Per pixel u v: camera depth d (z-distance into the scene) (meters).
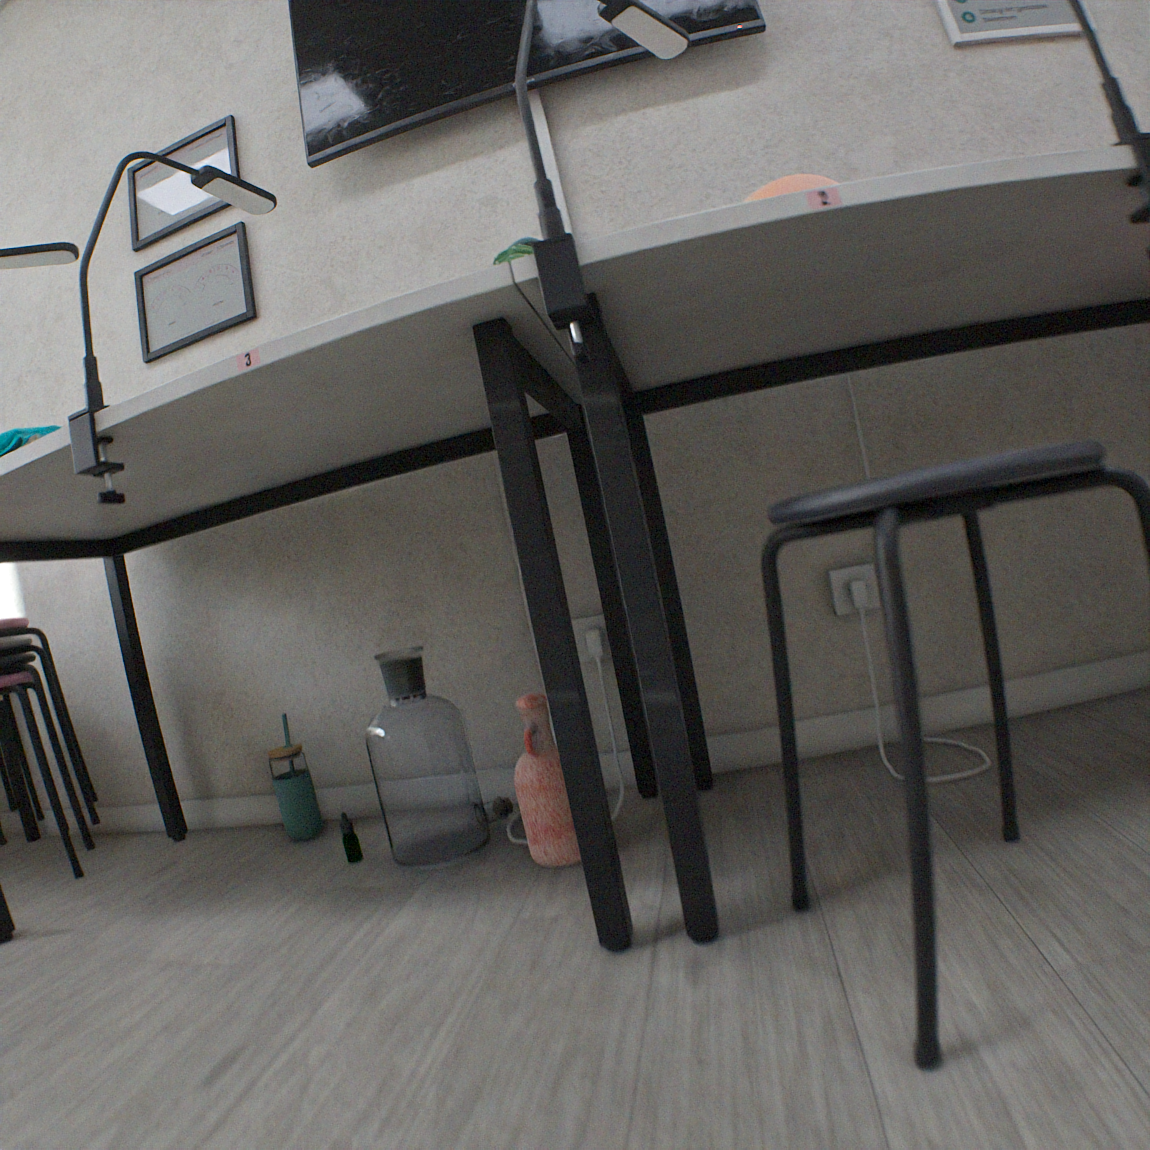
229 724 1.514
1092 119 1.051
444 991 0.726
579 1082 0.541
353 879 1.104
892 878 0.761
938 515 0.548
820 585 1.244
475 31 1.195
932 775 1.028
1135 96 1.024
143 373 1.490
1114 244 0.715
